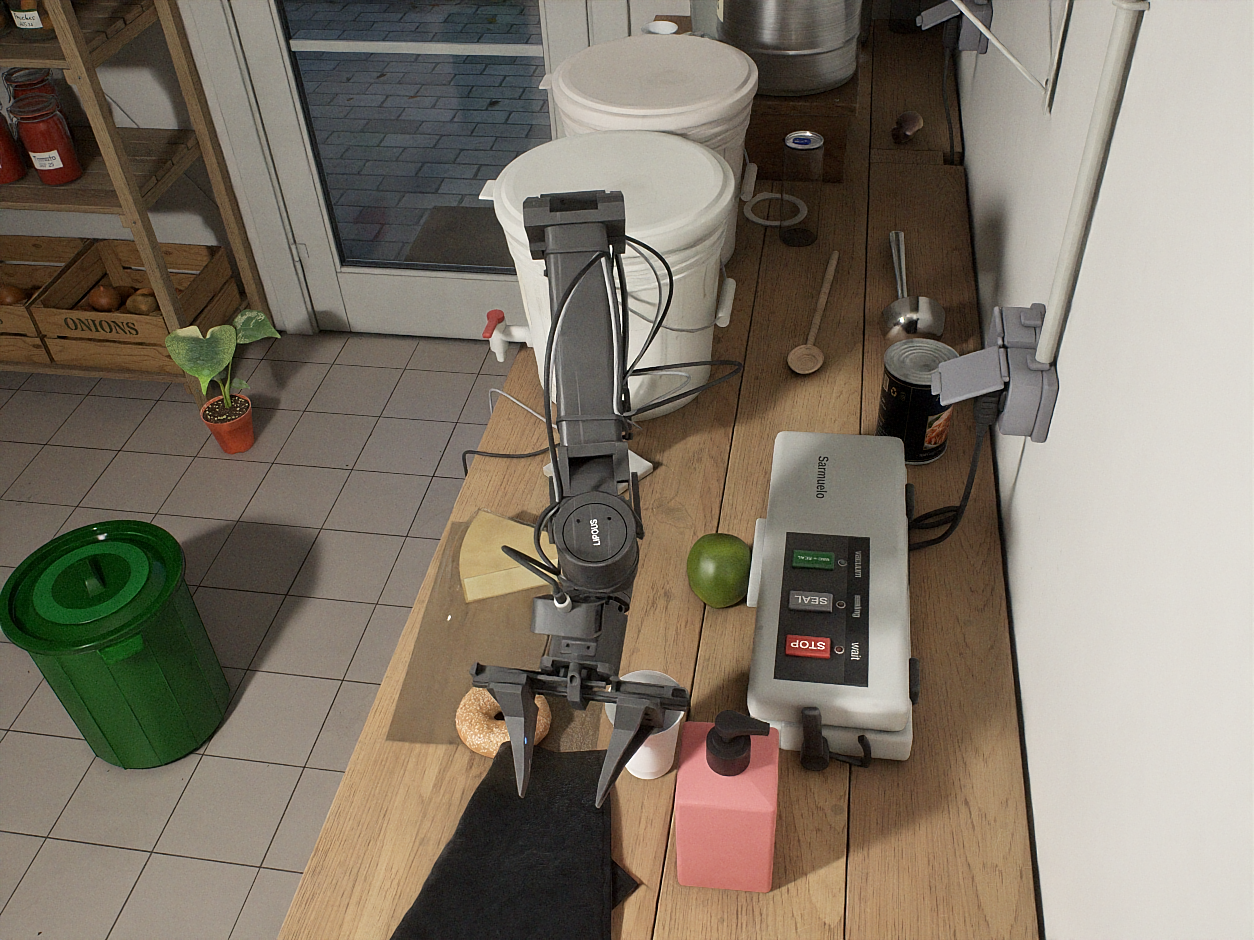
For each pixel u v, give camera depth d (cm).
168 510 266.8
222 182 286.6
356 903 95.5
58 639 189.3
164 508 267.4
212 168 284.3
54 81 280.0
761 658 102.6
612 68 155.5
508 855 97.1
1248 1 62.1
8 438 289.7
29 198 257.6
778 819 99.6
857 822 99.1
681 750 90.6
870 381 145.3
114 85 278.0
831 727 101.6
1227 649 57.7
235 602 244.1
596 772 103.4
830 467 121.1
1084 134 100.6
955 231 171.8
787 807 100.5
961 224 173.2
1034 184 123.6
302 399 296.5
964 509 117.9
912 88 210.2
